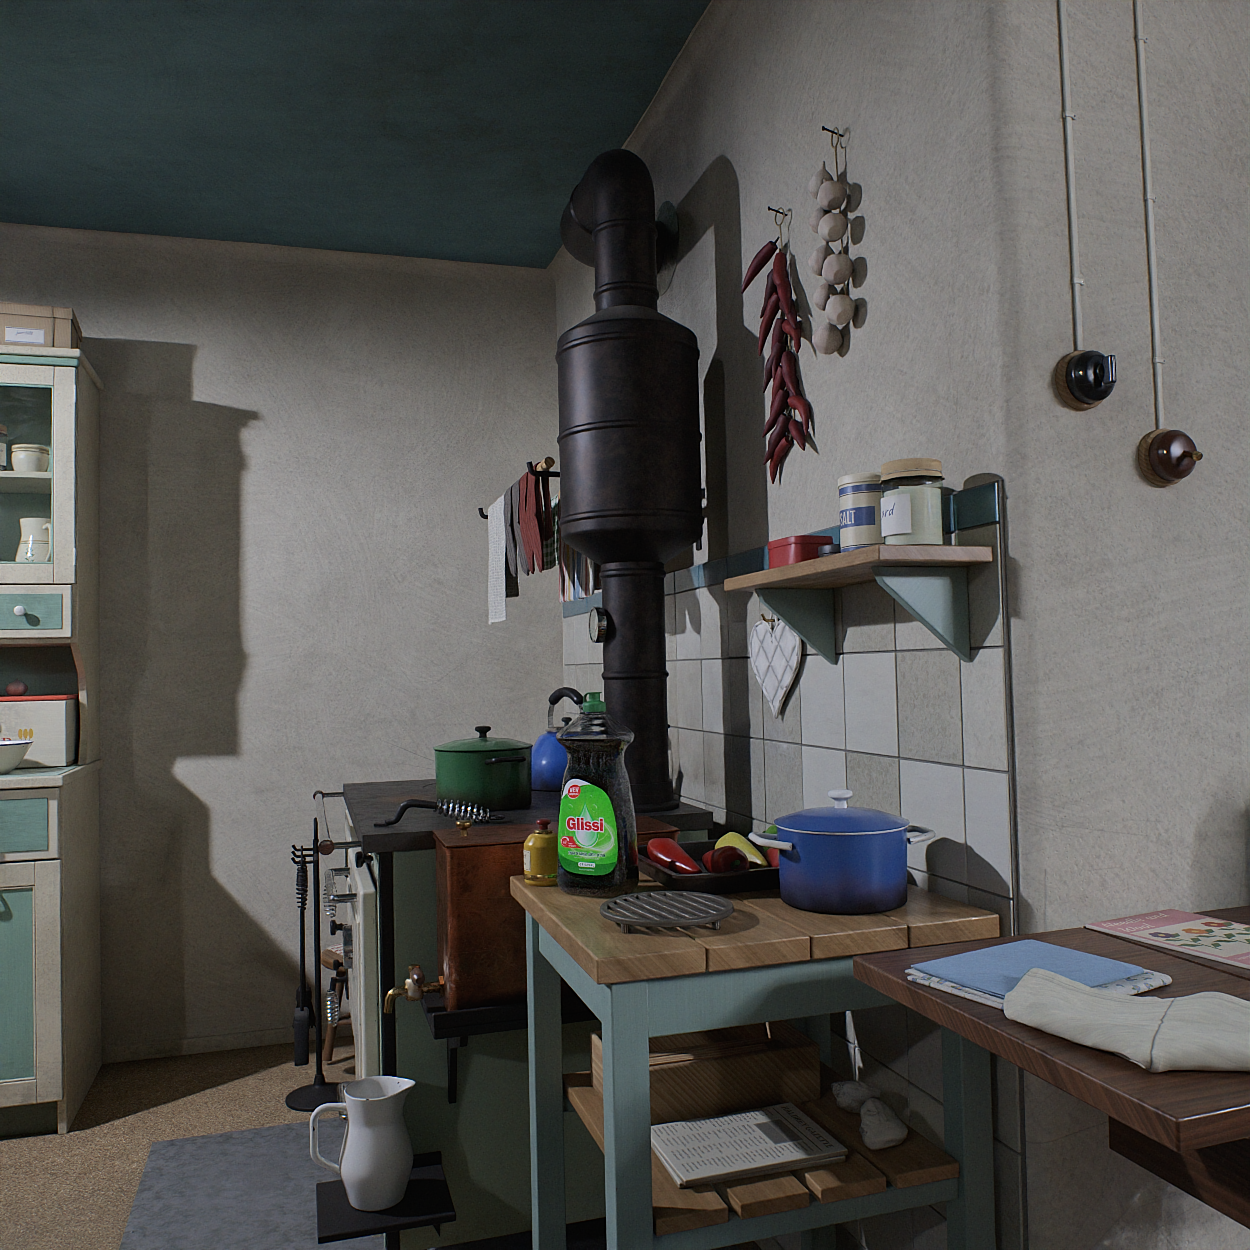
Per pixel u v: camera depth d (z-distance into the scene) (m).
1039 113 1.271
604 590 1.962
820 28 1.678
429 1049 1.725
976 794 1.295
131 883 2.969
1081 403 1.254
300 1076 2.805
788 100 1.791
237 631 3.085
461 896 1.577
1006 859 1.241
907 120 1.442
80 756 2.771
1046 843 1.225
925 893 1.358
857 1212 1.193
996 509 1.254
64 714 2.681
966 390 1.323
